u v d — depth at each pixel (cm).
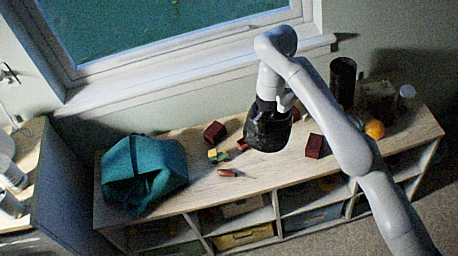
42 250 122.5
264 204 153.0
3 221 106.6
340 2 122.0
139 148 132.7
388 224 71.0
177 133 152.3
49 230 116.4
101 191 140.8
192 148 145.5
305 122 141.5
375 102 134.3
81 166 158.5
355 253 159.0
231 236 157.4
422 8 128.6
